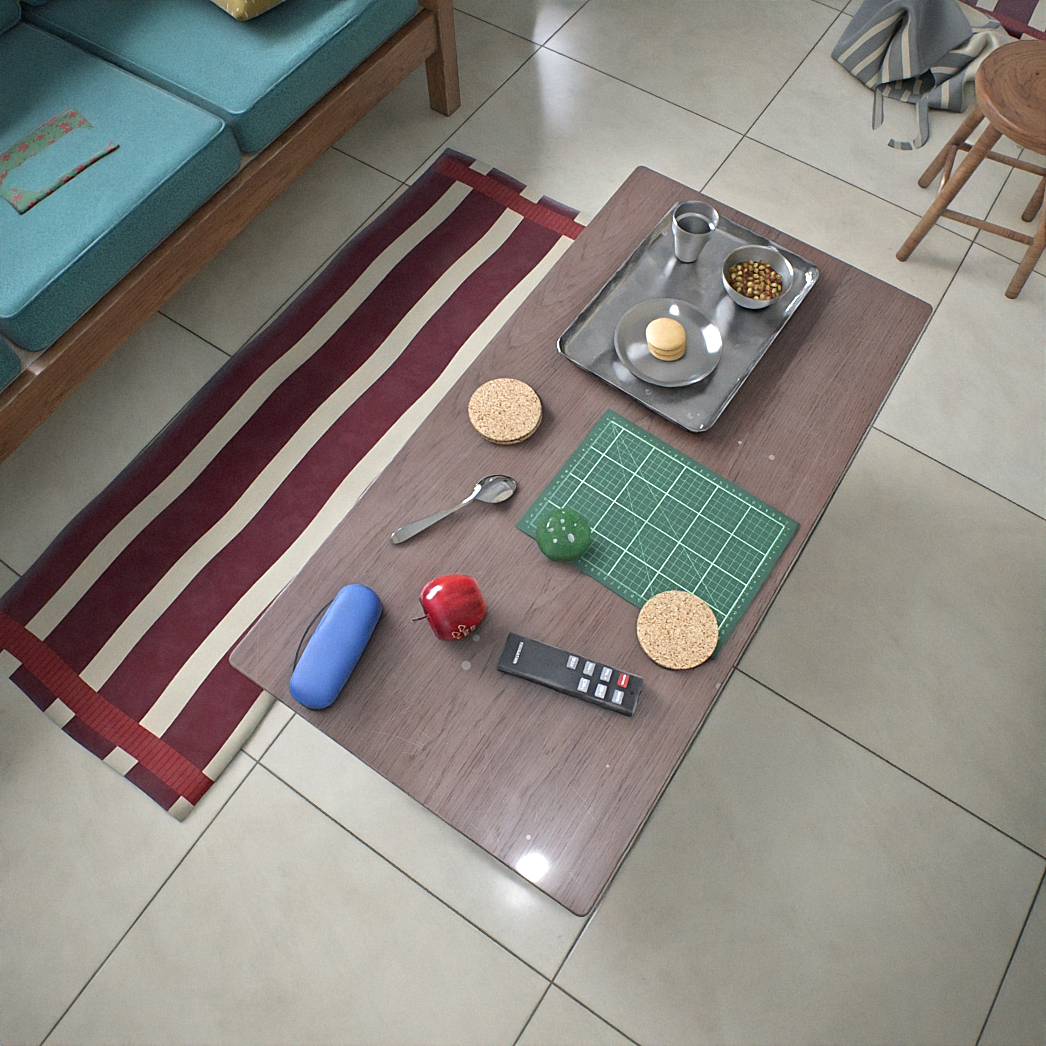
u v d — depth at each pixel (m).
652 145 1.988
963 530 1.569
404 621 1.018
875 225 1.885
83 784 1.376
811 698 1.437
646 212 1.293
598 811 0.927
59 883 1.311
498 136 2.001
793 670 1.458
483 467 1.106
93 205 1.387
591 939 1.281
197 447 1.637
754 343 1.188
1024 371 1.720
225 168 1.520
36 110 1.494
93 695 1.433
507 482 1.087
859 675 1.454
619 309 1.213
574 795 0.934
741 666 1.461
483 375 1.166
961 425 1.665
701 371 1.159
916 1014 1.234
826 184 1.938
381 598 1.031
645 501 1.082
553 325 1.202
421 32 1.772
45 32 1.595
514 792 0.935
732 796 1.370
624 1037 1.225
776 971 1.261
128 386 1.704
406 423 1.659
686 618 1.010
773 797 1.369
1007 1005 1.237
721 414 1.140
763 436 1.126
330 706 0.975
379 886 1.313
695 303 1.217
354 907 1.300
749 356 1.179
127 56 1.559
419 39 1.780
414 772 0.944
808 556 1.547
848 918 1.292
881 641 1.479
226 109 1.495
